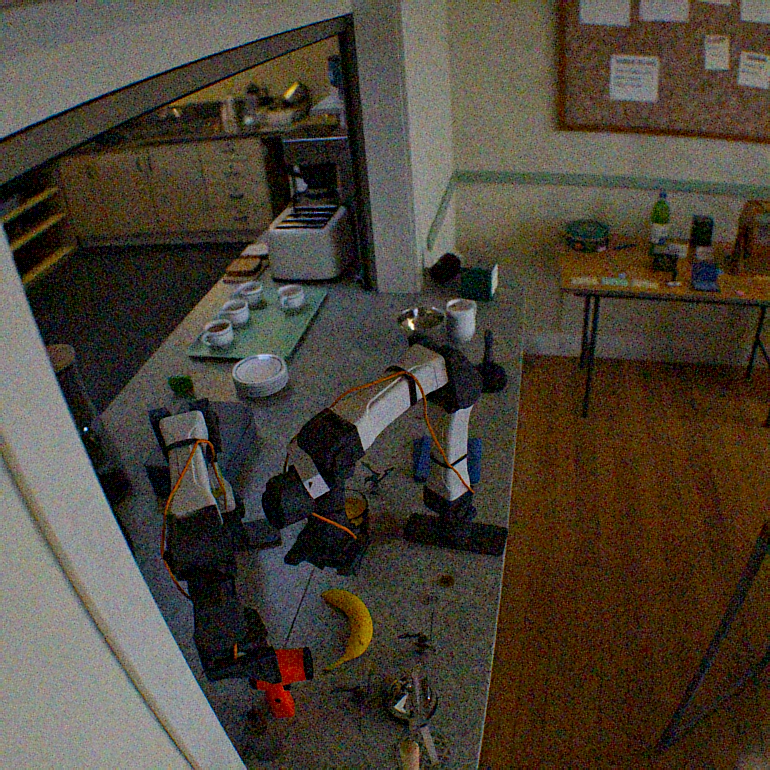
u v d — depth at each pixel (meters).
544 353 3.441
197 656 1.094
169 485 1.425
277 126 4.628
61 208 5.231
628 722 1.751
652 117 2.640
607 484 2.608
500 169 2.958
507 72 2.695
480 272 2.035
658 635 1.991
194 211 5.039
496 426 1.565
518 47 2.621
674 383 3.133
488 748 1.745
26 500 0.486
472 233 3.171
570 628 2.065
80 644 0.558
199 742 0.755
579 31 2.508
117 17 0.722
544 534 2.425
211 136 4.626
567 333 3.361
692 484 2.548
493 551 1.234
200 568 0.819
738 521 2.349
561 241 2.940
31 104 0.605
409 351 1.009
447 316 1.868
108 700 0.597
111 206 5.168
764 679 1.779
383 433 1.580
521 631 2.079
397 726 0.961
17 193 4.801
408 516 1.347
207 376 1.856
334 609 1.166
